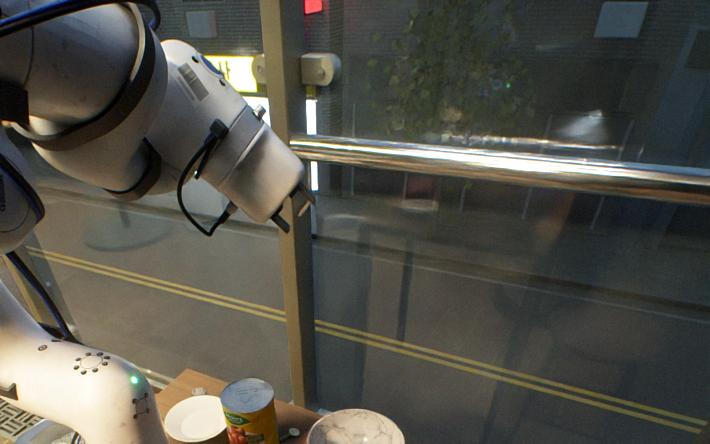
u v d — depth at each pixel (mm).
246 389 688
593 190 675
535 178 697
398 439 669
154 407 462
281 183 460
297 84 810
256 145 438
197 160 443
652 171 633
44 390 428
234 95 425
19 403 455
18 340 446
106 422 425
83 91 312
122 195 433
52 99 303
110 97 330
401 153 767
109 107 334
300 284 1050
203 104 411
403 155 766
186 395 845
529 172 695
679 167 626
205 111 413
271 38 749
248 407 661
